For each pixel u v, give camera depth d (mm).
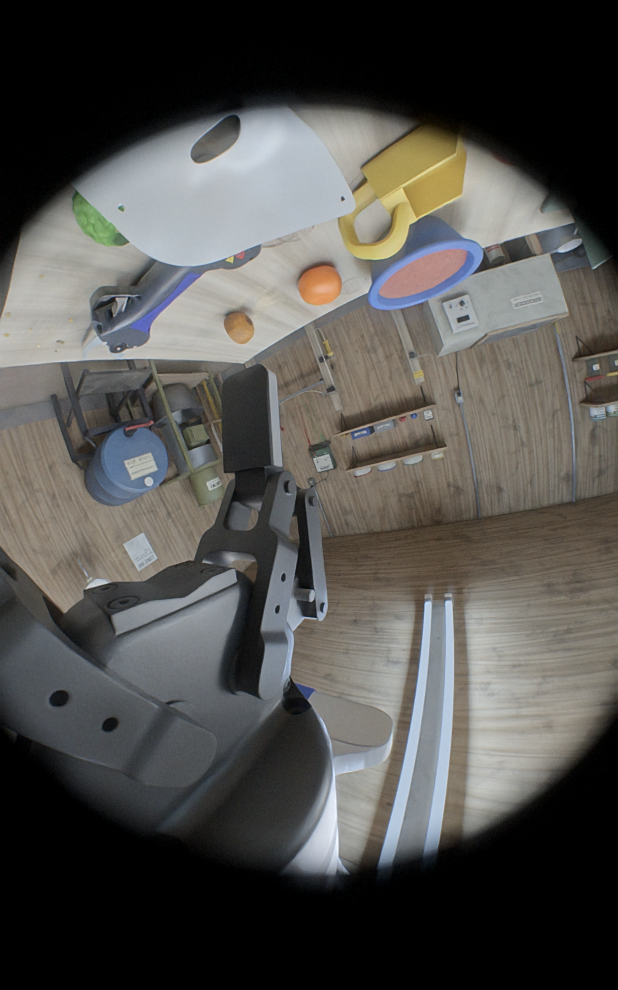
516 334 1184
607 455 1239
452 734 638
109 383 1131
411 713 799
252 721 51
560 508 1525
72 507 1394
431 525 2255
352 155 109
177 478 1847
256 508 90
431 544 1971
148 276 166
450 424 1846
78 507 1434
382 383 1976
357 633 1393
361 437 2259
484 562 1481
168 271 162
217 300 285
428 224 188
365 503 2509
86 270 134
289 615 87
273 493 73
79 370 1211
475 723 635
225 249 123
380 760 72
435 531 2129
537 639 808
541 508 1663
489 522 1870
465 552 1676
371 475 2361
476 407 1692
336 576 2084
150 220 85
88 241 109
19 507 1066
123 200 69
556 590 968
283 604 62
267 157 81
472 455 1849
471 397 1682
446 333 1127
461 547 1752
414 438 2037
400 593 1586
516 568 1278
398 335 1750
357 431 2039
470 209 179
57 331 178
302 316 433
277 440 78
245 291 289
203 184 87
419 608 1384
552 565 1127
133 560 1738
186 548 2214
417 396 1886
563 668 619
